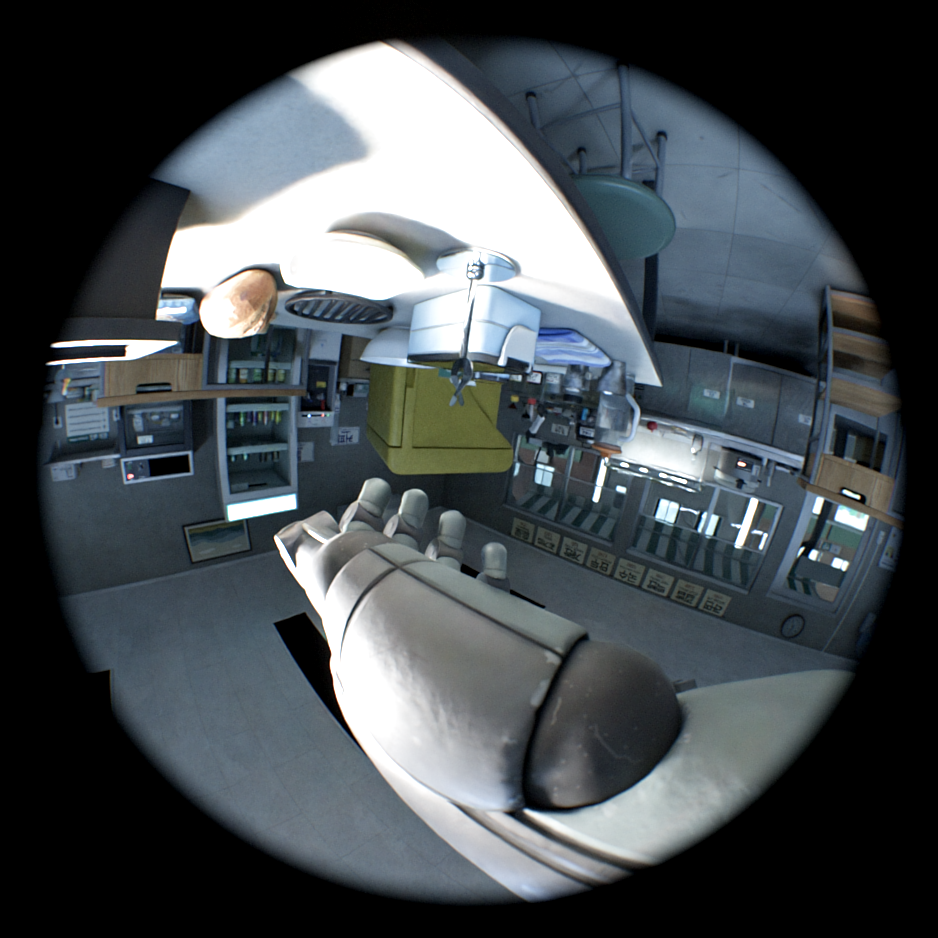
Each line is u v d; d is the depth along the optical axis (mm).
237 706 1085
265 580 2313
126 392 585
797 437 1485
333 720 1237
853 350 550
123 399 580
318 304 374
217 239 159
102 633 887
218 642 1471
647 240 464
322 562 56
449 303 362
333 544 59
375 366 1710
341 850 511
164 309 249
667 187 595
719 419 1897
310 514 3056
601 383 640
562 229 169
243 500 1852
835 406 1421
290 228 174
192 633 1424
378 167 113
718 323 1565
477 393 1477
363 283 285
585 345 491
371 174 119
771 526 2043
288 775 817
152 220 70
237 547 2403
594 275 234
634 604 2748
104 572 1232
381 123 76
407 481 4122
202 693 1038
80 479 1031
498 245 213
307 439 2833
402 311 480
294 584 2387
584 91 316
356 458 3380
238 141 61
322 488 3111
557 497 3571
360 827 664
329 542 61
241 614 1820
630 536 3062
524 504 3868
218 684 1161
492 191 137
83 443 1027
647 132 391
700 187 518
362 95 56
